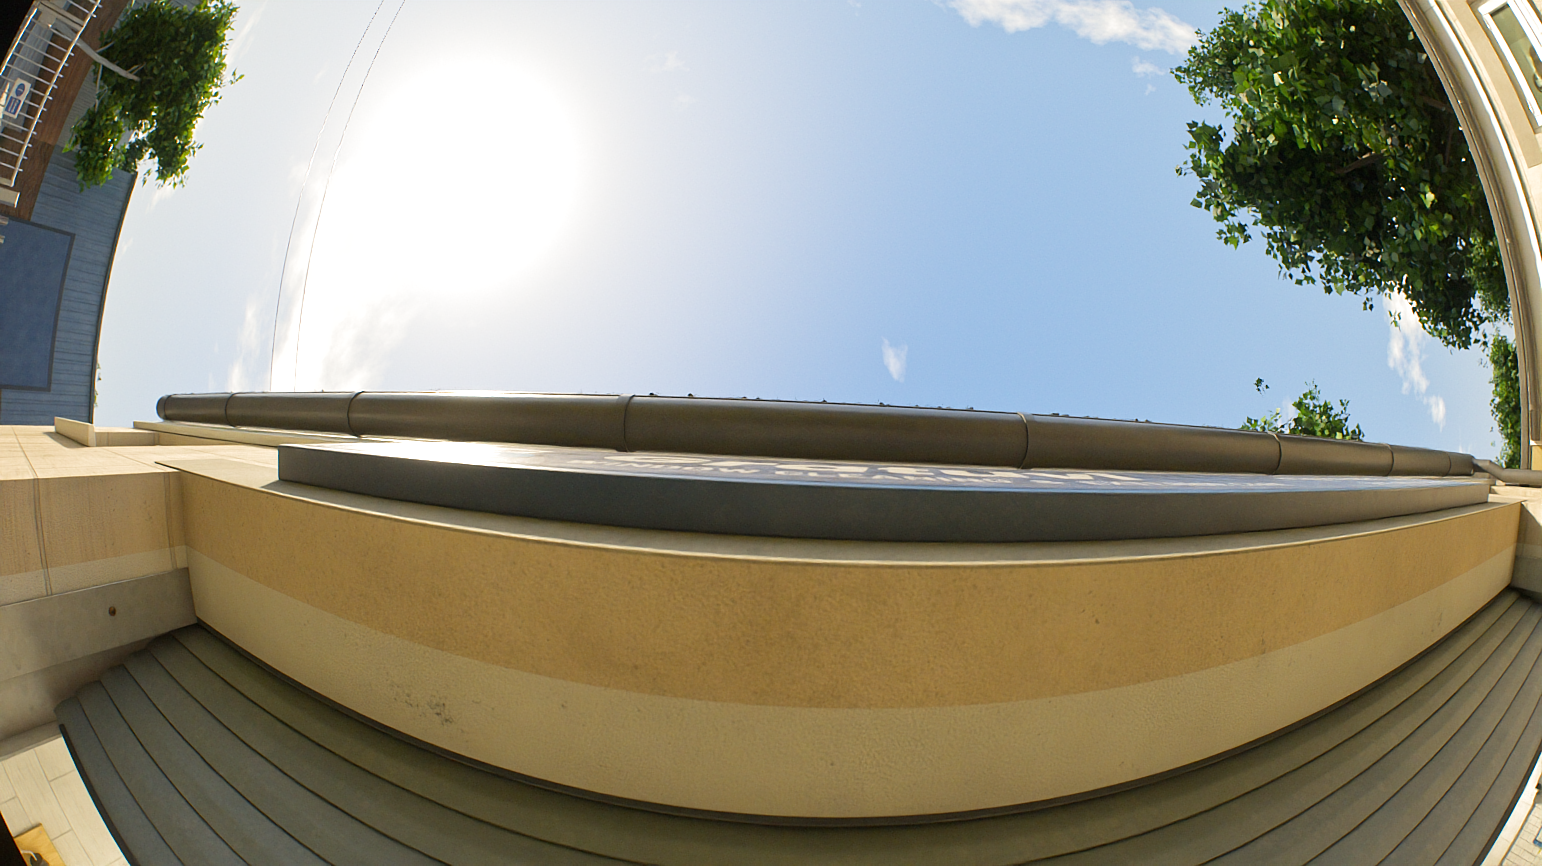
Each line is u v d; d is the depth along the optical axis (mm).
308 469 377
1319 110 3461
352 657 307
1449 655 281
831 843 301
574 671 307
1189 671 307
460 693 307
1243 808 252
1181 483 488
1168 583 307
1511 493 596
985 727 307
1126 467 944
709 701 307
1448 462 922
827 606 307
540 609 307
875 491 377
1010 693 307
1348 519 377
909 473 551
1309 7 2802
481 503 377
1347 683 307
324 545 307
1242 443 926
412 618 307
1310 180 4884
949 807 307
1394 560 307
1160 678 307
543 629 307
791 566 307
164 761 123
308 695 320
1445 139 2068
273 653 307
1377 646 307
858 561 312
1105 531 377
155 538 254
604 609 307
